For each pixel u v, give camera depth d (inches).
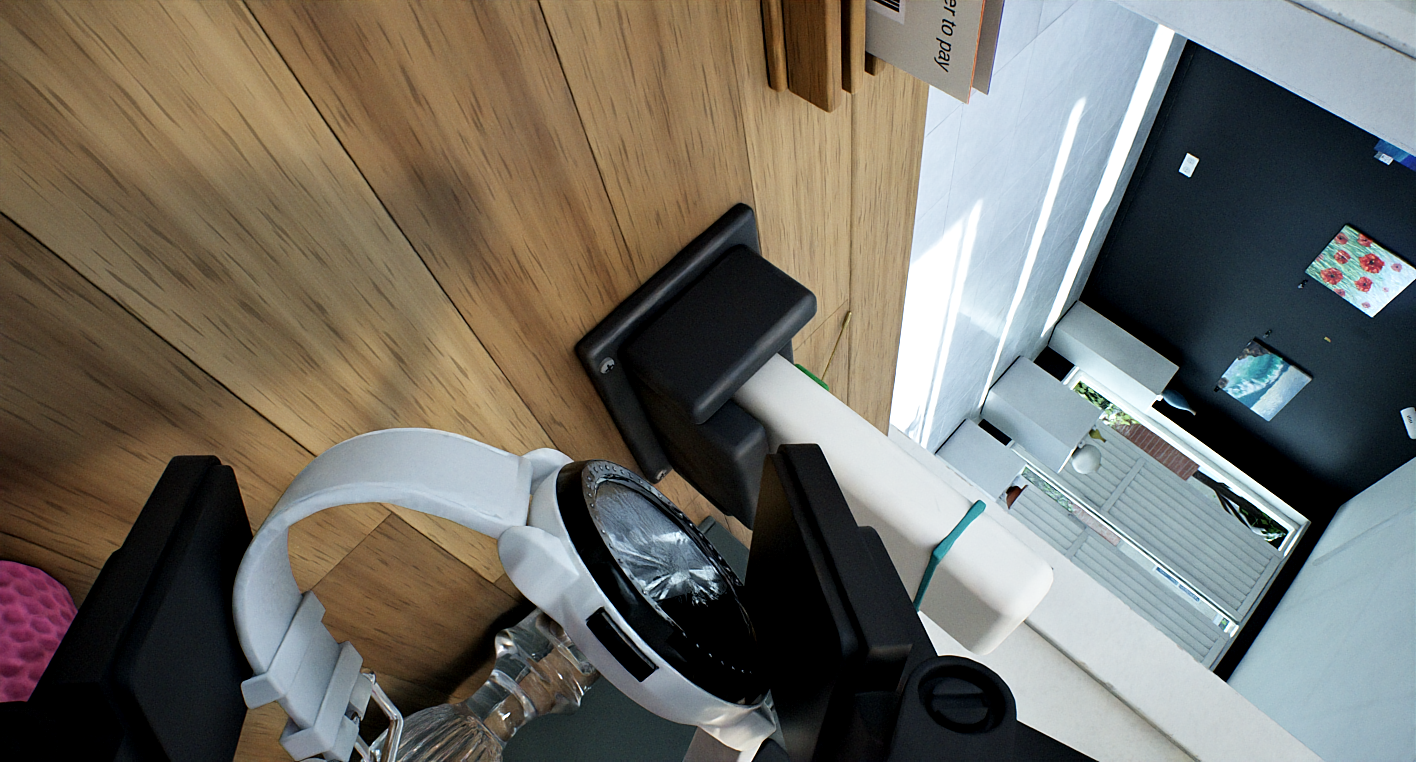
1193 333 237.20
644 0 7.81
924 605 11.64
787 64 9.73
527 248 8.88
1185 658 32.89
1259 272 202.16
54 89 4.55
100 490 6.52
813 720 3.85
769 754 16.14
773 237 12.75
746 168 11.02
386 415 8.82
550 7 7.06
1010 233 157.39
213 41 5.11
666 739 16.28
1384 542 181.50
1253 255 199.91
